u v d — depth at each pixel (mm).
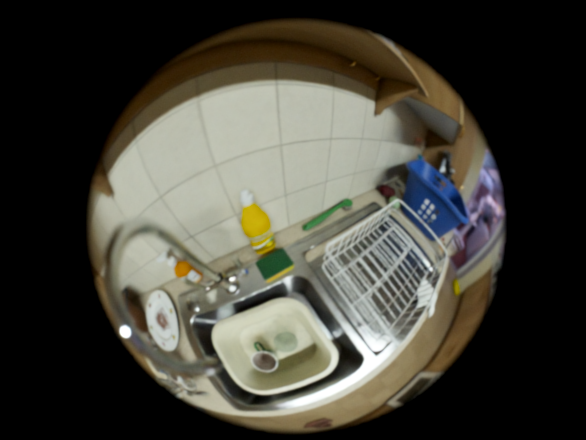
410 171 385
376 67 85
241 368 212
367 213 513
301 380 176
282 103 184
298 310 346
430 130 497
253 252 417
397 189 649
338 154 357
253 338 353
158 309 221
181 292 299
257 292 334
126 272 143
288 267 350
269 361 283
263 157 262
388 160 523
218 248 376
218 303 300
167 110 70
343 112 249
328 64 110
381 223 451
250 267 381
